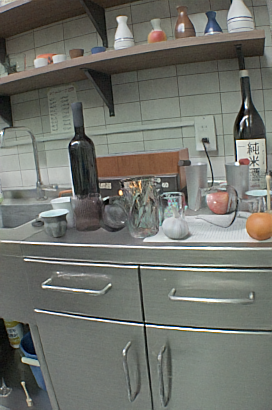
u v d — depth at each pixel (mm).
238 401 690
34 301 825
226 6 1053
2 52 1363
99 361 797
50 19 1229
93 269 739
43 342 849
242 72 959
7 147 1494
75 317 788
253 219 639
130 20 1179
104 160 1097
